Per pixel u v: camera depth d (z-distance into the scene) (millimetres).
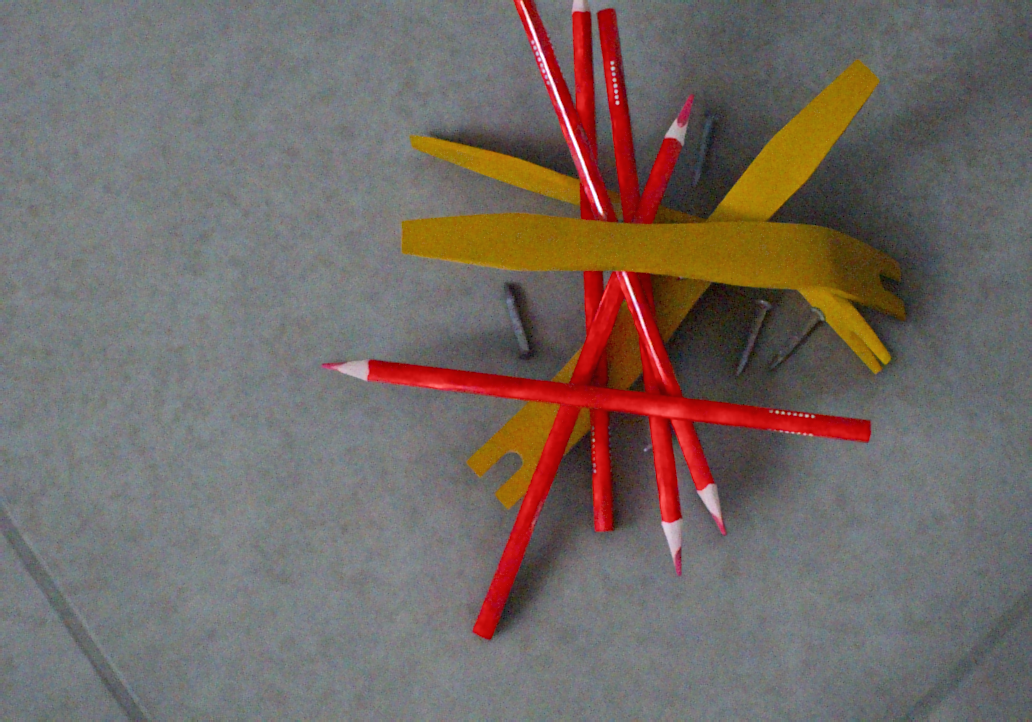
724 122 479
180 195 471
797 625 436
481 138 477
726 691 431
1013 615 437
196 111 479
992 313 462
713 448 450
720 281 428
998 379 456
